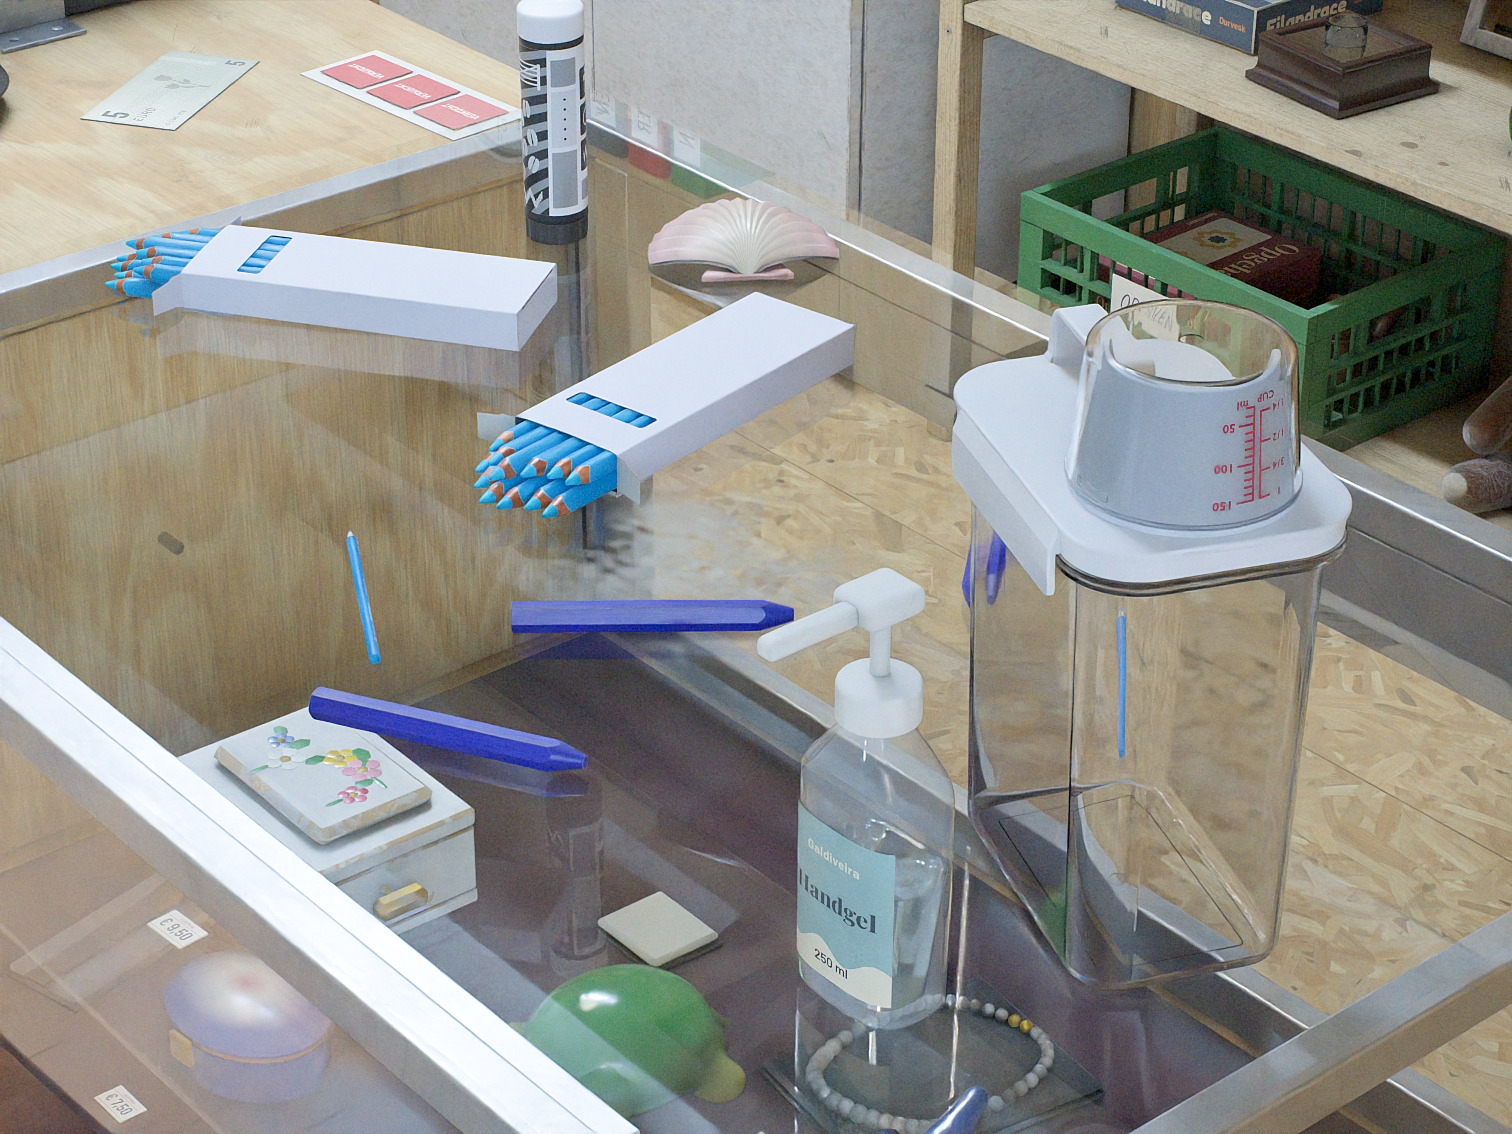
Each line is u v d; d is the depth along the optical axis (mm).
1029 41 3238
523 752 1287
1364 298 3187
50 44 2057
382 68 2015
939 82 3360
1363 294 3188
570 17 1678
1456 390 3354
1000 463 1125
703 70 3618
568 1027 1370
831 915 1136
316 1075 1666
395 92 1980
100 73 2013
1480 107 3053
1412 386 3368
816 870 1135
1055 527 1083
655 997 1382
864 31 3412
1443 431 3305
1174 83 3105
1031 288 3442
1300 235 3578
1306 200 3554
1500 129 3005
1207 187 3585
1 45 2046
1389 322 3375
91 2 2102
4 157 1894
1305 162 3481
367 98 1975
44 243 1787
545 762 1284
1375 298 3199
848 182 3483
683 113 3673
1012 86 3590
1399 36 3082
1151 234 3482
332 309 1640
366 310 1635
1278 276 3412
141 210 1827
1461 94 3082
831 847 1122
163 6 2118
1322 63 3027
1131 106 3745
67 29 2072
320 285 1640
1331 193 3458
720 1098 1384
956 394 1165
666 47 3659
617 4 3706
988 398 1162
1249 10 3149
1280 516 1084
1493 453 3146
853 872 1117
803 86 3489
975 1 3303
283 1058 1646
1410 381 3405
